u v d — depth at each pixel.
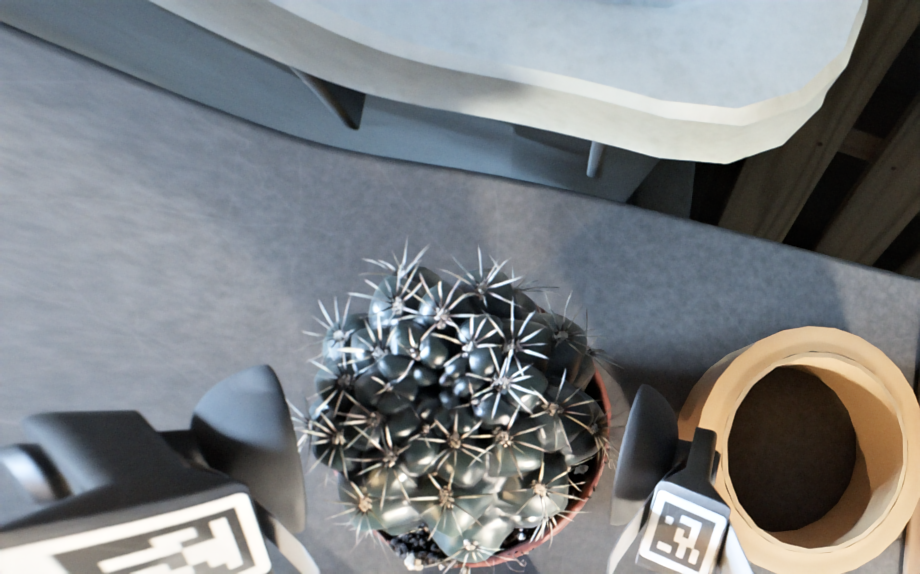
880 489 0.292
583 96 0.213
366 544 0.240
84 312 0.211
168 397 0.215
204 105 0.221
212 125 0.220
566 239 0.270
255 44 0.197
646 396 0.180
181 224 0.217
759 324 0.304
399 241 0.243
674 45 0.220
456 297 0.165
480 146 0.345
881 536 0.277
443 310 0.162
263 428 0.128
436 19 0.188
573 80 0.208
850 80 0.639
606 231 0.276
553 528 0.210
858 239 0.881
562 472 0.184
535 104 0.219
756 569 0.305
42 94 0.213
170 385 0.216
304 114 0.319
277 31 0.189
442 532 0.165
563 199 0.269
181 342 0.216
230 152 0.221
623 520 0.181
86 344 0.211
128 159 0.215
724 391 0.249
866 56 0.613
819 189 1.062
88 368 0.211
